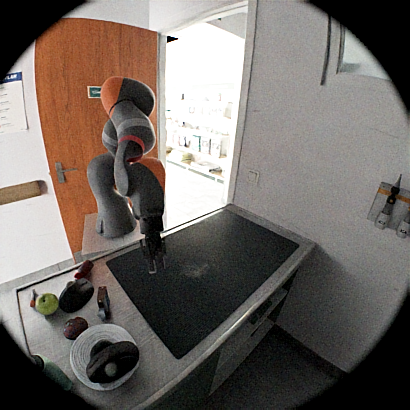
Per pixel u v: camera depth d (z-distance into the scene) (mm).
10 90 1106
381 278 815
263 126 1089
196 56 4392
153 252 591
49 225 1627
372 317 868
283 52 893
